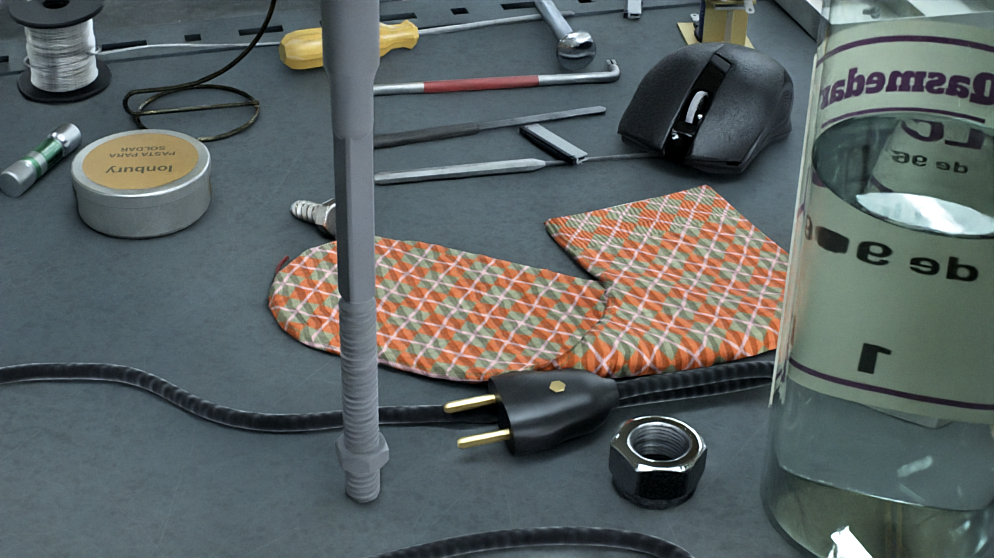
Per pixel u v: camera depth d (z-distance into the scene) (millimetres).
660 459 546
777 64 756
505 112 779
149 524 517
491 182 718
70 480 534
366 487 524
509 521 523
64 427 559
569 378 560
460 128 754
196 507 525
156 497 528
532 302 627
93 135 750
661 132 726
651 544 507
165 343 605
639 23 877
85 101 782
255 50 836
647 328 600
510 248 670
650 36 862
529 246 672
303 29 855
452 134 753
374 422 512
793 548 514
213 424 563
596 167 733
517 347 600
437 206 699
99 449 549
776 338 605
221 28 855
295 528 517
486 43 849
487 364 589
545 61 831
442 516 524
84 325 614
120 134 702
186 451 550
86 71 785
